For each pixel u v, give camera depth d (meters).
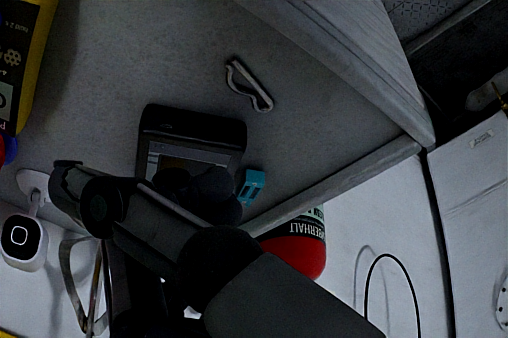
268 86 0.240
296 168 0.311
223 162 0.263
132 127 0.272
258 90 0.237
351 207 0.838
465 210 1.035
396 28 1.202
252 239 0.092
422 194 1.159
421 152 1.318
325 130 0.273
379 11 0.320
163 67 0.227
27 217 0.300
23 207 0.378
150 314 0.092
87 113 0.258
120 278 0.103
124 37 0.207
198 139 0.246
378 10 0.320
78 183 0.106
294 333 0.073
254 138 0.281
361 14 0.270
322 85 0.238
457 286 0.959
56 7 0.173
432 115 1.548
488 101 1.314
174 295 0.149
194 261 0.085
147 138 0.242
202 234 0.090
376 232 0.867
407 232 0.978
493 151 1.013
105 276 0.110
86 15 0.191
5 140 0.273
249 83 0.238
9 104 0.199
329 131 0.274
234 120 0.262
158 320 0.091
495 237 0.915
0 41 0.158
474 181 1.042
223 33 0.207
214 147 0.249
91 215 0.099
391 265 0.854
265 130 0.274
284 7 0.180
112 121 0.266
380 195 0.955
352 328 0.076
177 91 0.244
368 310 0.726
